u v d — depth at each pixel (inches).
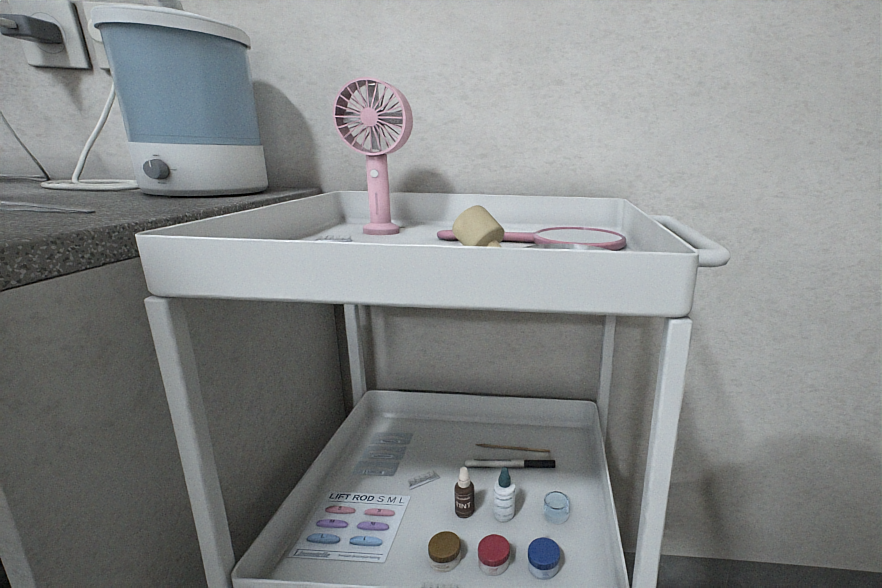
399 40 25.26
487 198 26.03
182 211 17.72
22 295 12.32
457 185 27.39
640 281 12.87
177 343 14.42
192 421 15.19
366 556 20.07
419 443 27.79
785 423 30.78
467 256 12.94
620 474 32.70
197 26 20.00
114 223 14.93
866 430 30.59
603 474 24.04
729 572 34.70
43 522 13.12
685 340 13.31
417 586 18.82
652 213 27.23
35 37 24.72
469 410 30.13
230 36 21.18
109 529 15.03
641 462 32.31
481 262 12.97
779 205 26.68
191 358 15.01
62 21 25.70
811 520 32.92
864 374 29.44
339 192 26.29
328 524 21.50
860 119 25.14
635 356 29.97
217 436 19.62
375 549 20.42
